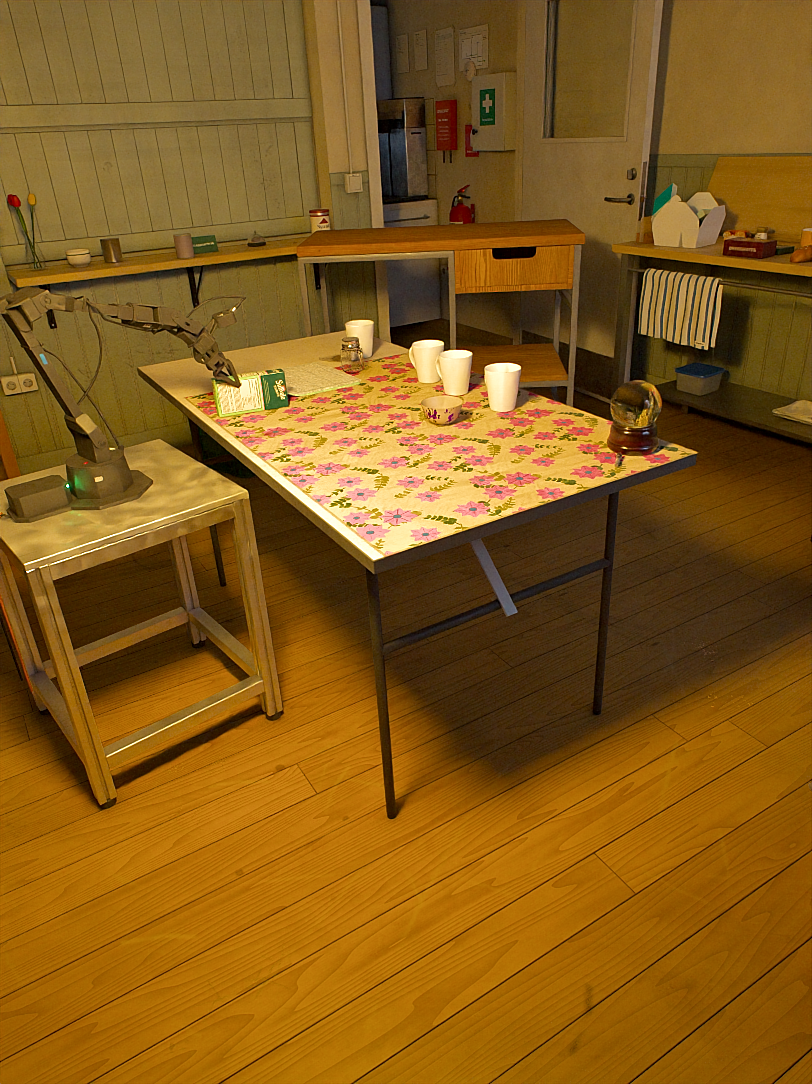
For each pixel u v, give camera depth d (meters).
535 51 3.992
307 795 1.809
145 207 3.555
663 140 3.738
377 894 1.568
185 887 1.605
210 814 1.773
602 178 3.793
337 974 1.425
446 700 2.083
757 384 3.663
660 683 2.105
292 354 2.457
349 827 1.720
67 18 3.143
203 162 3.611
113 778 1.889
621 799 1.755
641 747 1.896
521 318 4.673
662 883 1.560
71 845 1.717
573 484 1.479
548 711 2.026
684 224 3.162
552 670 2.176
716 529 2.864
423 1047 1.307
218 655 2.315
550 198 4.168
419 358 2.068
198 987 1.417
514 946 1.456
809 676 2.103
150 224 3.591
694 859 1.607
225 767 1.902
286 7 3.531
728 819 1.693
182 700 2.137
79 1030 1.362
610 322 3.994
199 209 3.676
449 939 1.475
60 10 3.122
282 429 1.834
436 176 5.342
